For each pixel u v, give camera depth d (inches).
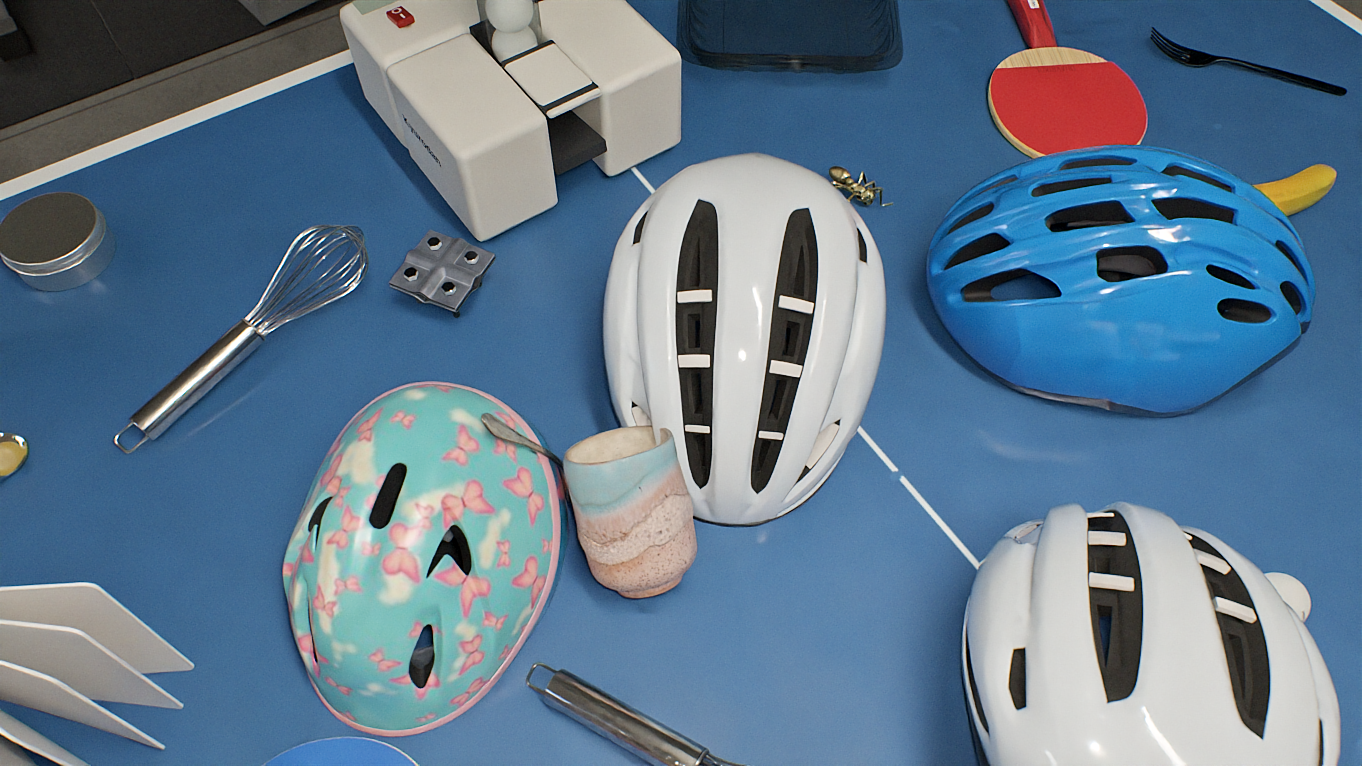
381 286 35.41
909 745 27.33
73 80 83.79
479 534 25.74
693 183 30.11
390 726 26.95
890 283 35.72
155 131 39.31
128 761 26.90
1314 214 37.66
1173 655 22.25
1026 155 39.12
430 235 34.86
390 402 26.85
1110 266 30.29
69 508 30.78
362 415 27.42
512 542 26.64
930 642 28.85
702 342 28.53
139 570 29.75
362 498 25.07
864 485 31.48
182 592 29.40
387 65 35.13
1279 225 29.71
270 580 29.62
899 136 39.60
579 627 28.97
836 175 37.42
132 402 32.79
